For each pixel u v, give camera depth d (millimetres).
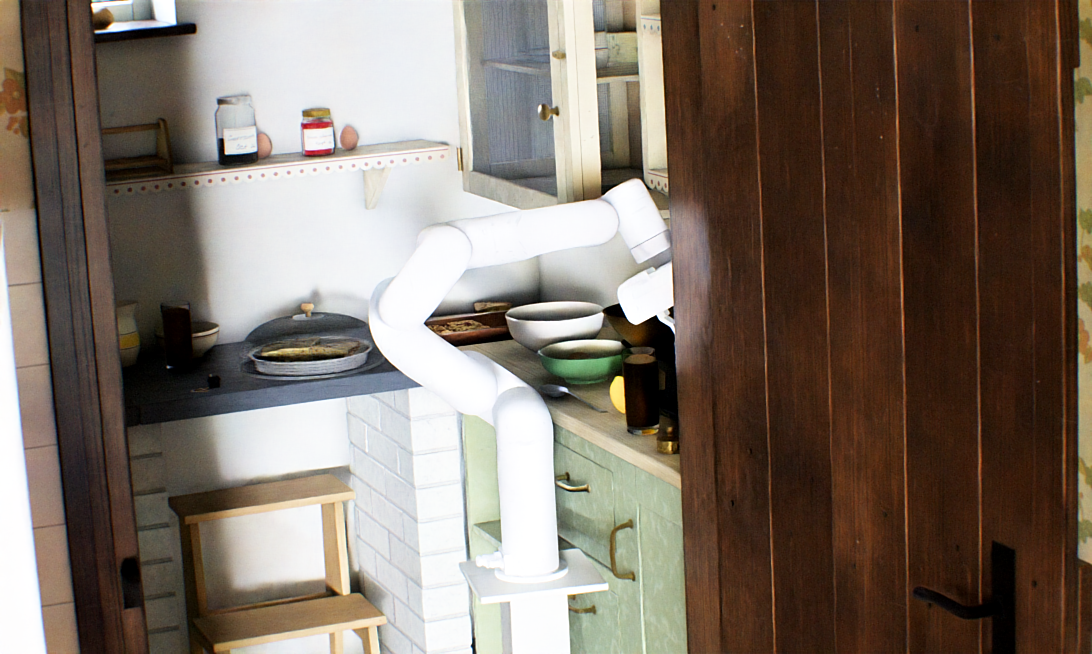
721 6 3203
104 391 3058
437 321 5408
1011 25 2545
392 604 5498
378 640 5657
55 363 3027
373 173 5489
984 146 2629
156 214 5398
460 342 5272
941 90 2700
